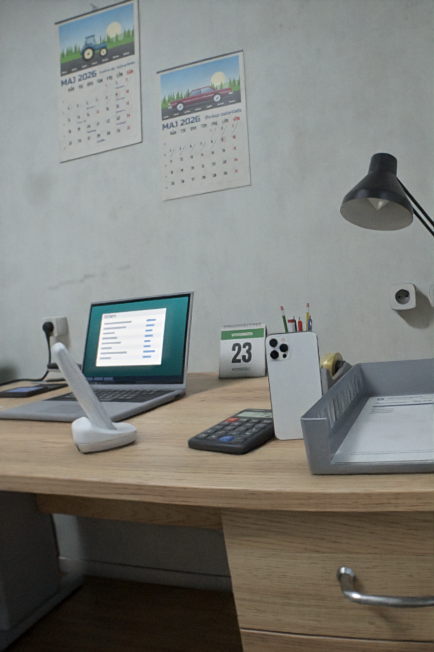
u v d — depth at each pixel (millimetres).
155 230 1291
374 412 674
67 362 565
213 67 1232
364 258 1178
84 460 545
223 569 1308
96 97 1311
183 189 1265
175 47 1255
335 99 1171
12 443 635
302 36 1179
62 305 1373
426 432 555
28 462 544
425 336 1157
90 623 1167
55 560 1266
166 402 867
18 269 1405
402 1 1123
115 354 1006
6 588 1106
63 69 1332
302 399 589
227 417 734
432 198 1137
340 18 1157
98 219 1330
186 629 1134
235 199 1238
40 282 1388
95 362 1018
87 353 1032
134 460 540
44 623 1175
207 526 1114
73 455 567
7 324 1427
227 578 1294
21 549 1161
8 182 1400
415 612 435
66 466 524
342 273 1191
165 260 1289
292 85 1192
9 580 1117
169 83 1261
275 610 465
